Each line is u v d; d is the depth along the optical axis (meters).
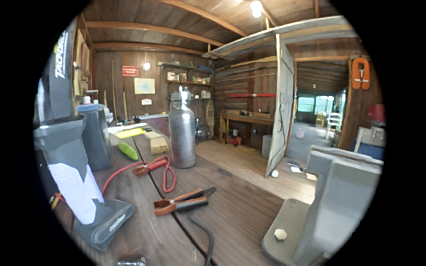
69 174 0.073
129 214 0.150
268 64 2.105
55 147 0.061
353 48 0.909
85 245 0.079
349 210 0.070
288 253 0.087
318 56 1.378
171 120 0.291
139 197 0.199
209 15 1.126
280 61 1.171
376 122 0.696
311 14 0.862
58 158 0.064
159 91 2.402
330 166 0.109
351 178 0.084
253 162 2.040
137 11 0.860
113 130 0.711
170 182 0.257
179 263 0.094
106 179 0.235
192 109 3.101
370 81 0.848
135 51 1.850
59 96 0.064
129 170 0.289
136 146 0.480
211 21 1.313
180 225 0.162
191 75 2.860
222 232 0.141
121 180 0.242
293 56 1.699
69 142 0.077
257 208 0.181
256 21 1.278
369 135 0.803
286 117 1.729
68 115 0.076
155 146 0.397
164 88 2.465
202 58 2.965
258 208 0.181
